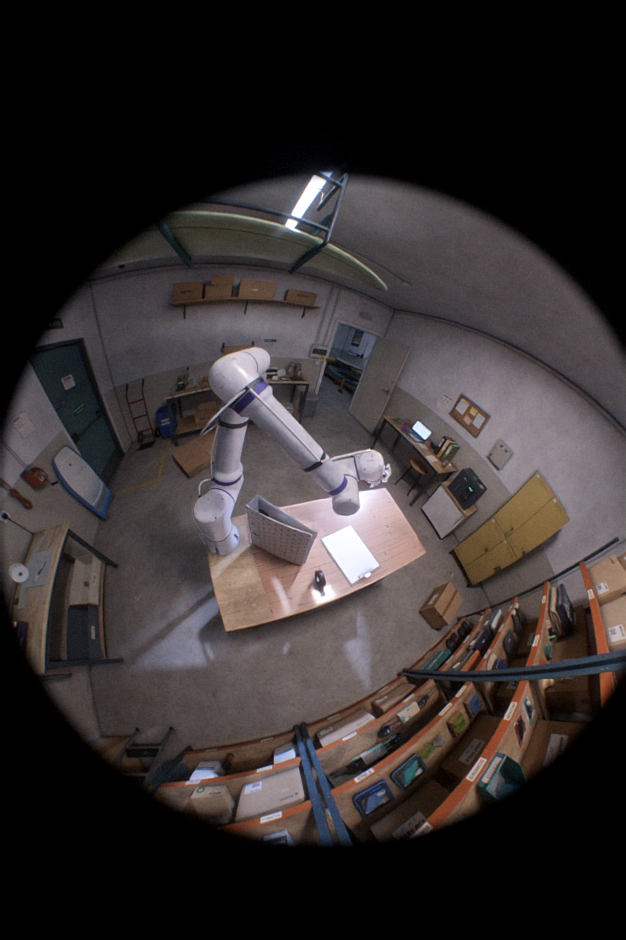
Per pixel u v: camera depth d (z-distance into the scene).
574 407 0.530
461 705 0.453
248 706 0.808
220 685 0.856
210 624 1.174
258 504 0.785
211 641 1.084
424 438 2.456
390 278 0.887
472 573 1.945
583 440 0.548
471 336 1.250
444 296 0.807
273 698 0.923
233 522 0.983
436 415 2.396
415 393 2.591
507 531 1.452
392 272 0.748
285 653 1.226
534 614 0.939
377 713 0.865
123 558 1.100
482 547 1.796
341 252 0.306
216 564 0.817
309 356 2.579
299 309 1.732
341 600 1.649
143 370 1.281
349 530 1.146
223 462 0.677
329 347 2.557
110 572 0.937
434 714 0.636
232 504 0.809
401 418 2.872
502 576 1.775
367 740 0.514
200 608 1.224
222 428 0.557
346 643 1.397
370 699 0.971
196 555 1.495
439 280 0.580
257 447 2.609
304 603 0.832
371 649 1.393
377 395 3.193
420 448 2.307
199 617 1.172
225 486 0.764
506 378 1.155
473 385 1.632
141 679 0.546
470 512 2.019
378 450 3.373
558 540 0.986
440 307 1.105
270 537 0.810
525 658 0.525
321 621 1.484
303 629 1.402
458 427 2.121
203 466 2.093
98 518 1.095
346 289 1.532
